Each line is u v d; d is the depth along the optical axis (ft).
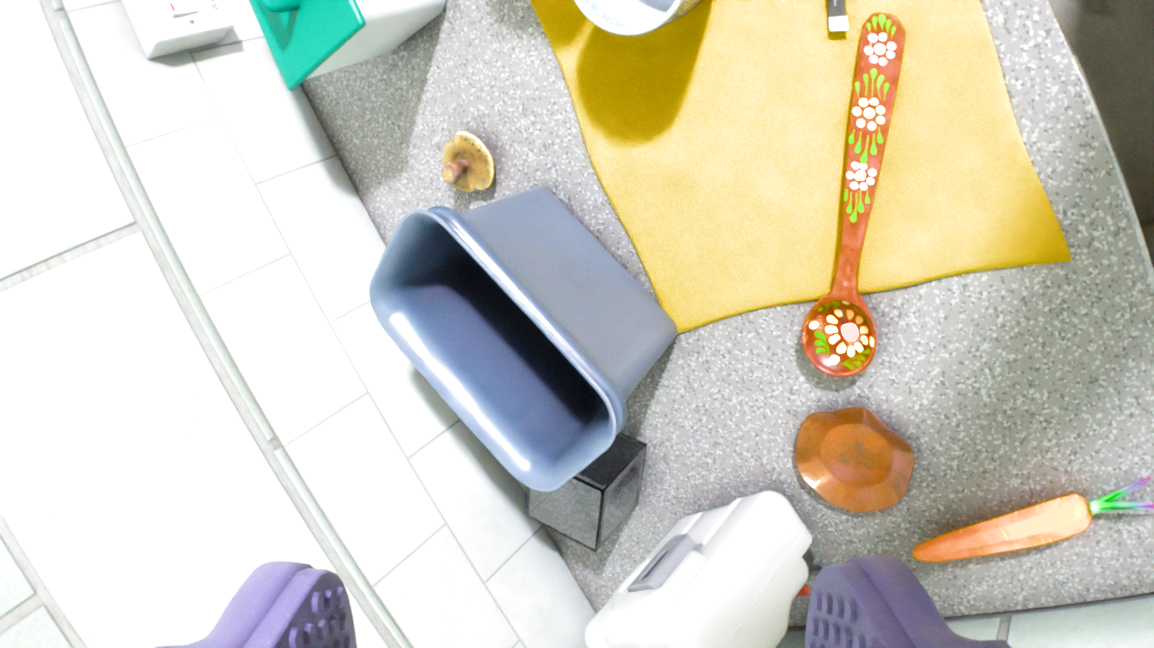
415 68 2.083
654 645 1.648
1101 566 1.510
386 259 1.789
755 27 1.499
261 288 2.124
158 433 1.825
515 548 2.530
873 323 1.581
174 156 2.014
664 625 1.629
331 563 2.078
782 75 1.514
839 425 1.795
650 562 1.899
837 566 0.301
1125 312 1.285
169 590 1.730
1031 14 1.173
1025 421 1.507
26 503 1.534
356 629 2.069
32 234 1.691
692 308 1.900
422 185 2.268
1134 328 1.284
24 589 1.473
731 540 1.811
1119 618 1.465
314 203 2.325
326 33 1.707
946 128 1.363
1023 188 1.317
